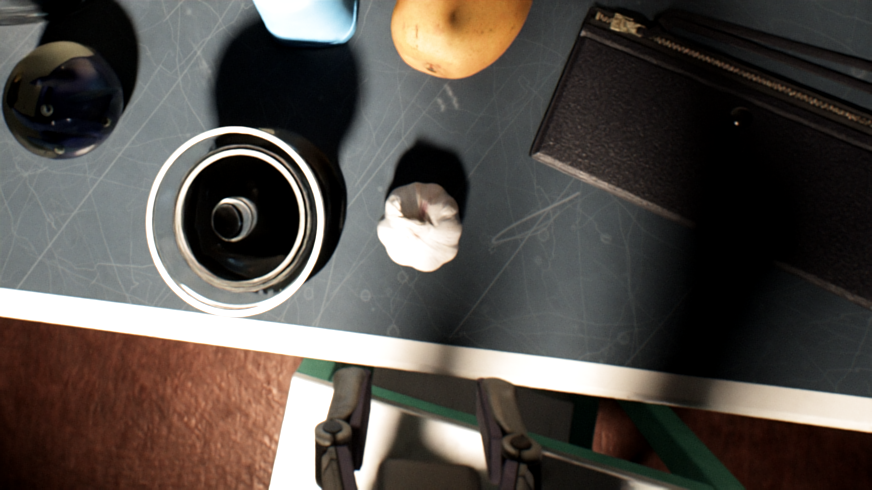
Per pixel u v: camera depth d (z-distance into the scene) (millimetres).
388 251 448
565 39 480
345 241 480
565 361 444
